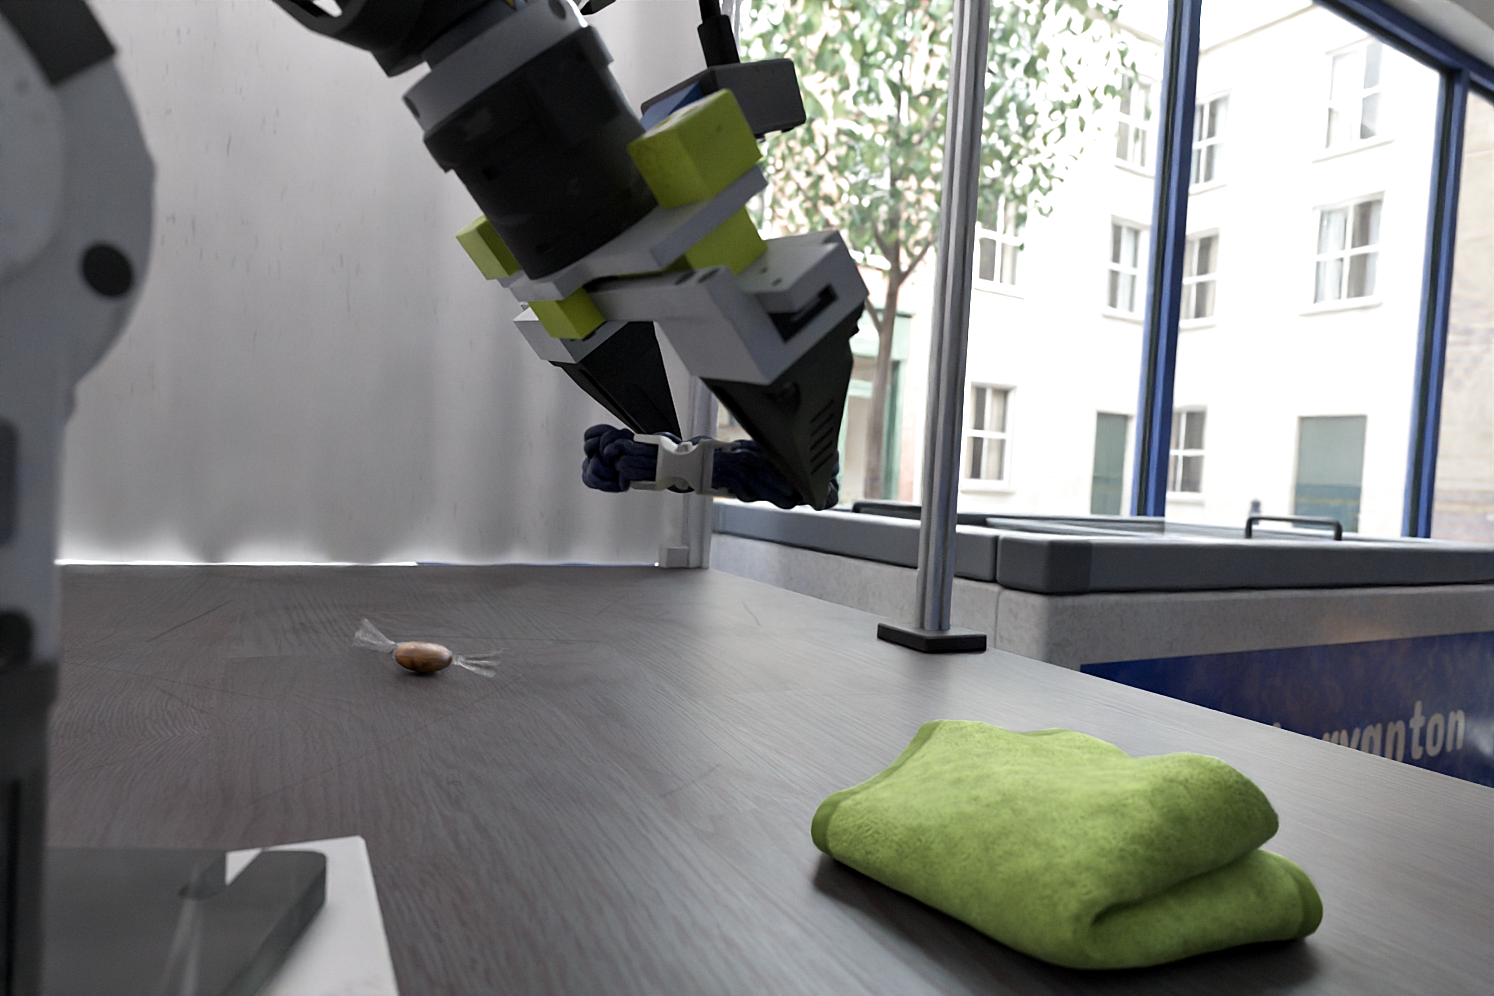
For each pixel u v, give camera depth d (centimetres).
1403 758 109.3
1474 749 118.9
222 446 88.6
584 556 109.1
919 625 67.2
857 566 99.6
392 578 85.7
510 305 101.9
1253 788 24.4
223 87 87.0
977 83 65.4
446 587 81.8
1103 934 21.8
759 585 97.0
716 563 129.2
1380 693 105.5
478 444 100.5
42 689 13.7
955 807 25.4
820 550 106.6
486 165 25.1
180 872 20.3
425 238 98.0
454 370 100.1
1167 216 210.9
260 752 34.8
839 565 102.6
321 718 39.7
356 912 20.9
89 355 13.8
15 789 13.5
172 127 86.3
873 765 37.6
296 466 92.9
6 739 13.1
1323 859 30.3
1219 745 43.8
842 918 24.3
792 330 22.6
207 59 86.5
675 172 23.5
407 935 22.2
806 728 42.6
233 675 46.2
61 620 57.4
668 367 112.9
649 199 26.4
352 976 18.4
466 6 22.9
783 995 20.5
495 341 100.7
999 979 21.7
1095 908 21.3
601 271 25.5
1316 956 23.7
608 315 27.3
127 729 36.6
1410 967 23.4
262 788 31.1
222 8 86.7
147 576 78.0
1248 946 24.1
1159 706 51.3
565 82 23.5
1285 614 94.6
